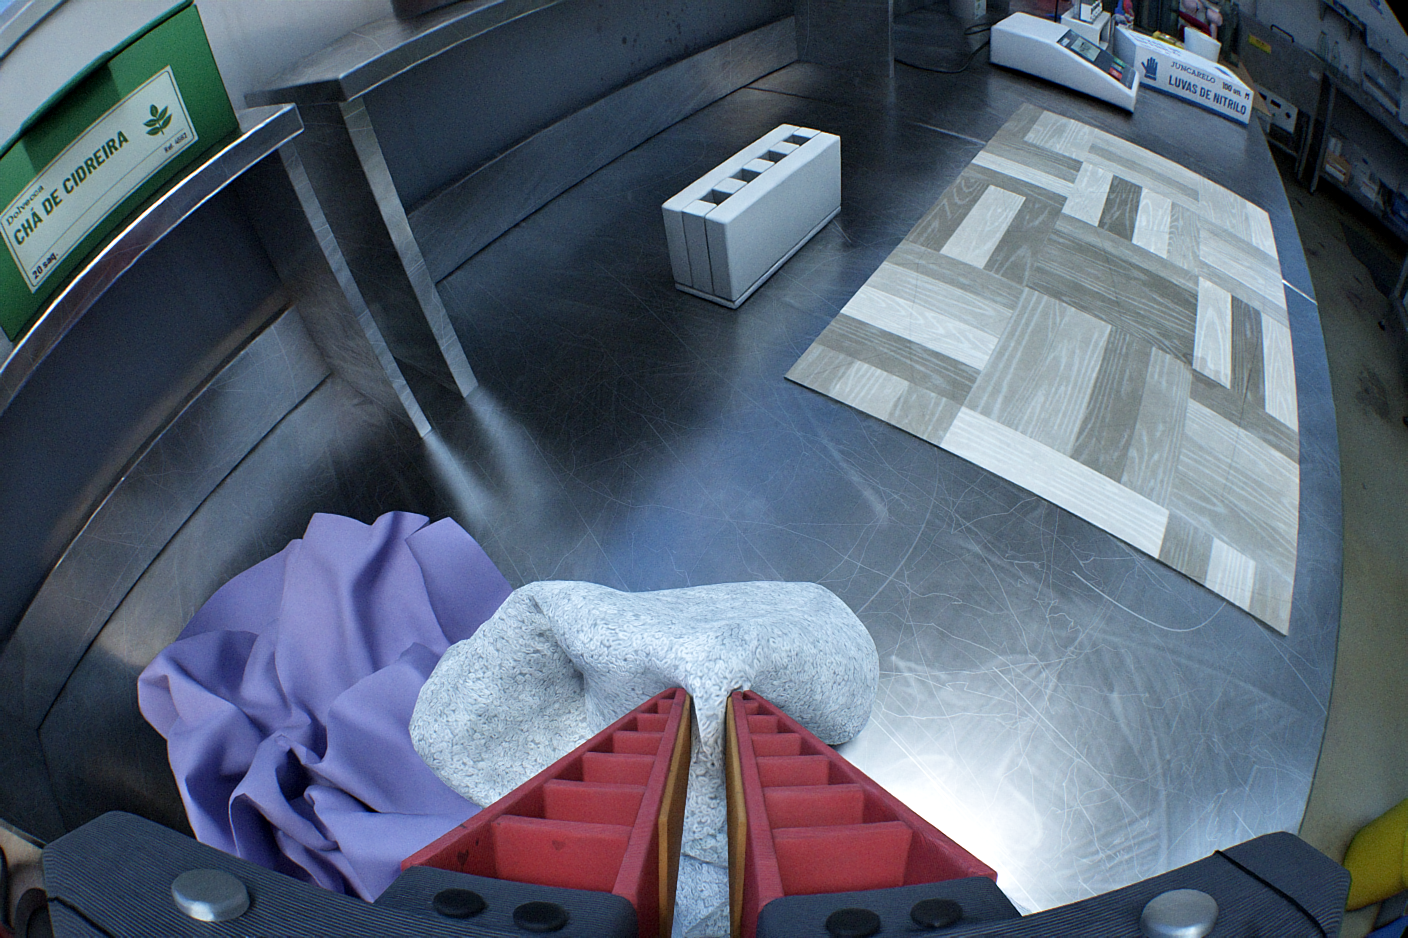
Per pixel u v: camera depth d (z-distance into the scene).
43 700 0.253
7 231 0.114
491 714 0.204
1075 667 0.229
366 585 0.259
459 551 0.244
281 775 0.185
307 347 0.377
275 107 0.194
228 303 0.327
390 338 0.380
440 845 0.056
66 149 0.125
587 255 0.436
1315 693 0.186
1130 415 0.298
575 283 0.417
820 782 0.094
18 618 0.234
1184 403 0.298
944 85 0.591
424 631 0.270
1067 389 0.314
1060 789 0.201
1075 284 0.365
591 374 0.362
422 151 0.395
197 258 0.295
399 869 0.171
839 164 0.403
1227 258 0.377
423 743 0.199
